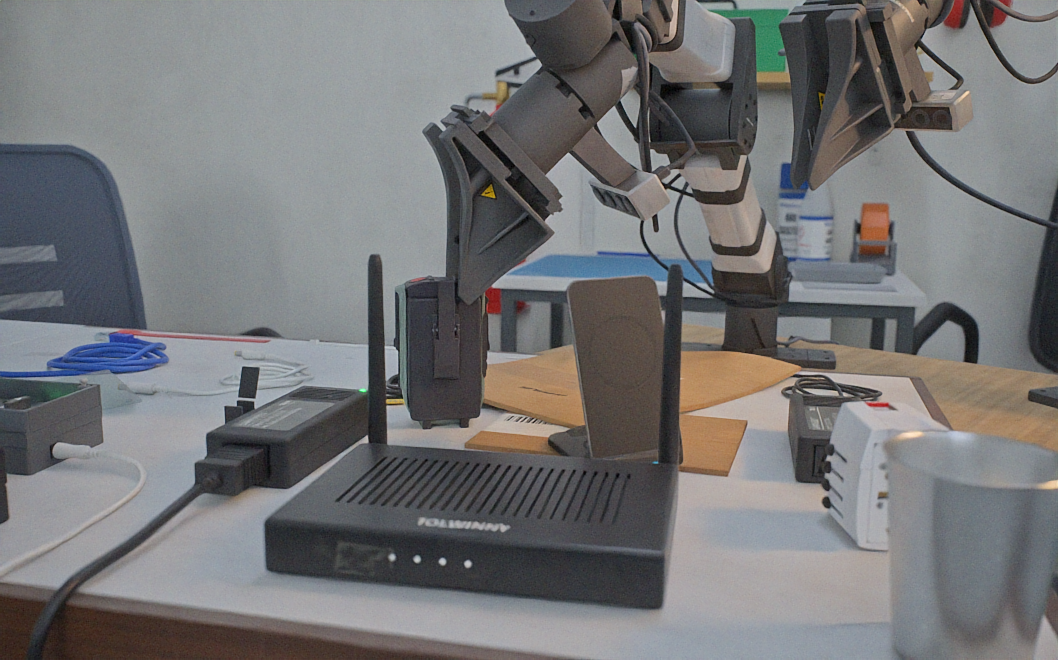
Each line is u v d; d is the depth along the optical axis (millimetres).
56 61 2440
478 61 2190
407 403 726
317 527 461
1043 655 407
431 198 2270
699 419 744
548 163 695
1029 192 1970
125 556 483
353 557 460
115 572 476
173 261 2457
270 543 467
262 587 461
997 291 2015
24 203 1596
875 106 721
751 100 934
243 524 538
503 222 688
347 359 959
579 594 442
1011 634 376
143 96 2400
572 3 616
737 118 909
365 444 585
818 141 713
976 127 1973
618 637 418
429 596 454
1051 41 1916
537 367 914
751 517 557
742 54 905
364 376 889
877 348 2013
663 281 1708
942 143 1993
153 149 2418
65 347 999
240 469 564
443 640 416
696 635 420
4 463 532
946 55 1964
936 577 379
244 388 739
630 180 711
